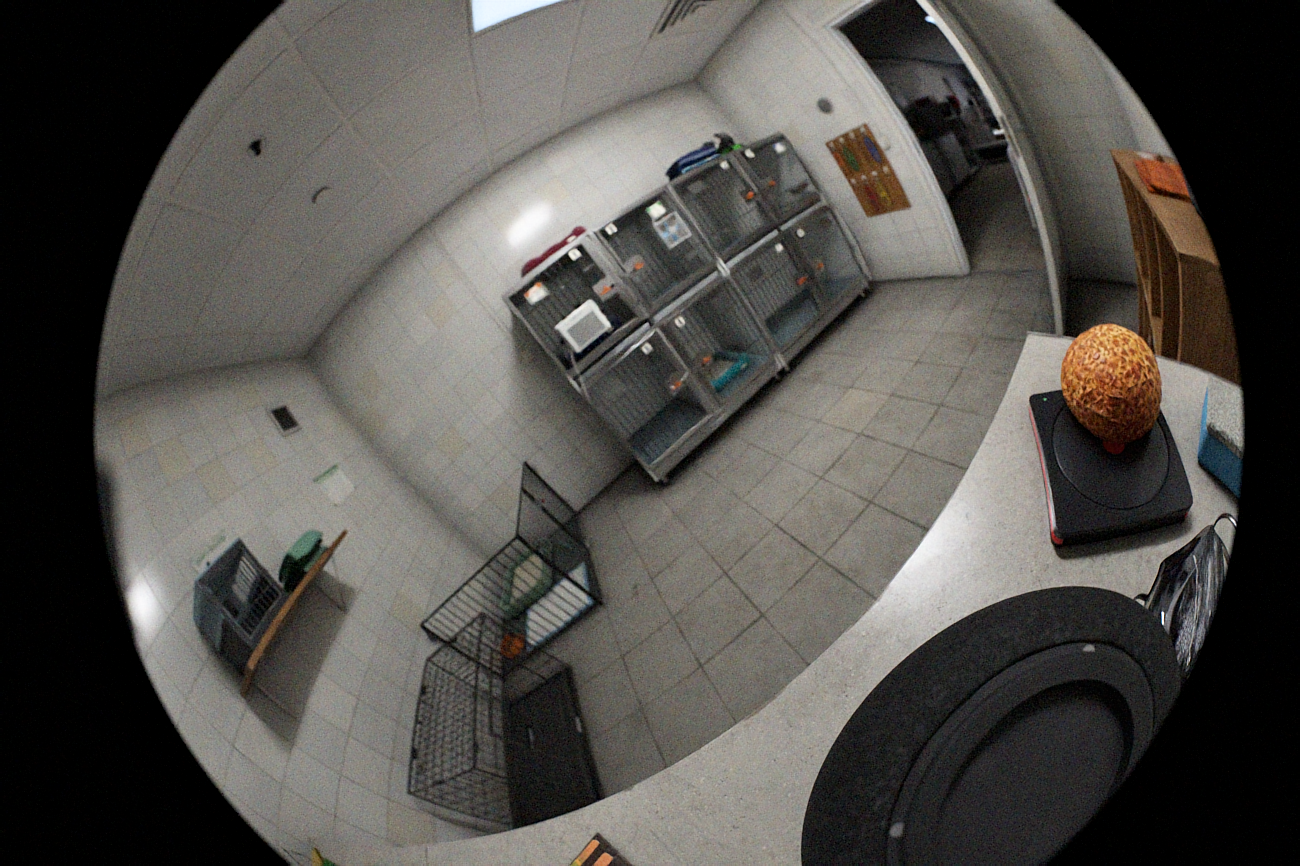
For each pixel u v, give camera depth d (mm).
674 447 2242
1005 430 216
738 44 1631
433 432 2313
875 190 1997
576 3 748
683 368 2147
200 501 465
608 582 1886
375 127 768
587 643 1575
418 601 1573
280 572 713
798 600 1140
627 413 2787
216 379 742
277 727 298
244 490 773
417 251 1967
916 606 182
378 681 918
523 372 2470
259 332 1034
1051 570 120
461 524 2524
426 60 623
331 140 610
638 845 129
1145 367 71
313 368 1805
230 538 577
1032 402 191
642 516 2217
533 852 134
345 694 708
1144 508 65
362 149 822
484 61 860
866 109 1487
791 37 1317
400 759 676
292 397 1431
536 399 2547
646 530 2071
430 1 319
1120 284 659
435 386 2253
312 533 929
